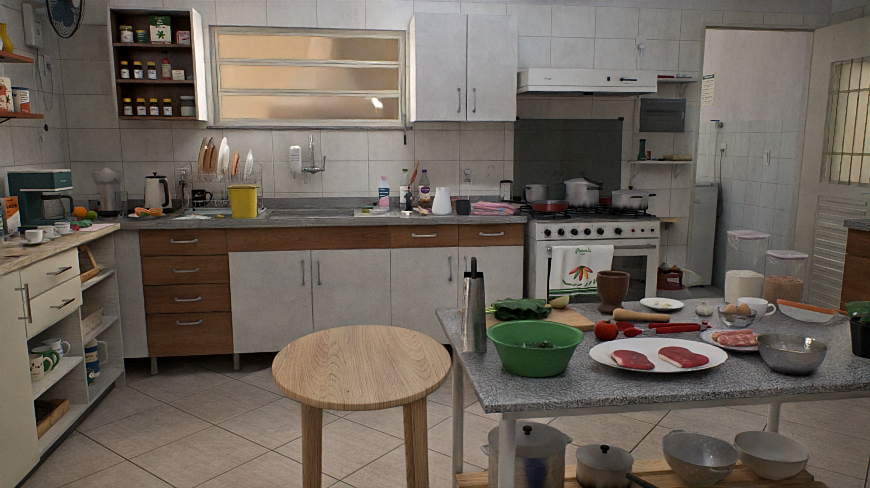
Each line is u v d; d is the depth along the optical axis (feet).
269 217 12.527
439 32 12.364
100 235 10.242
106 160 12.858
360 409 4.668
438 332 12.516
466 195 14.044
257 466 8.718
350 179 13.622
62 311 8.983
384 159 13.656
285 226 11.654
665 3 13.978
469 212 12.816
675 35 14.125
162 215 12.219
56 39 12.364
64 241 9.095
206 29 12.722
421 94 12.511
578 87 12.410
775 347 5.371
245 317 11.921
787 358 4.947
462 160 13.902
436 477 8.442
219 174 12.024
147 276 11.542
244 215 11.666
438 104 12.590
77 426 9.904
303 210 13.124
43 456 8.803
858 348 5.473
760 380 4.943
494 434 6.533
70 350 9.747
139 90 12.674
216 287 11.752
